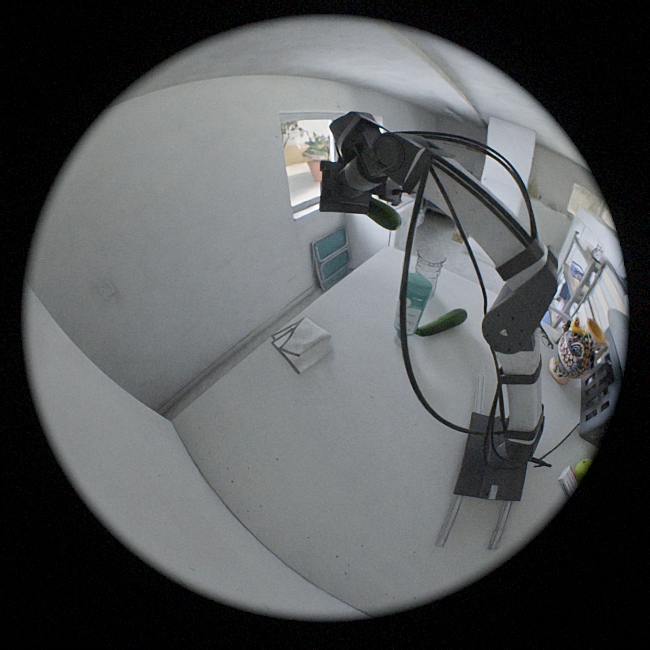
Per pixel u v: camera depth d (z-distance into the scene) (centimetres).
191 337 145.8
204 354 161.9
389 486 35.5
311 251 205.6
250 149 110.9
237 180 117.5
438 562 20.6
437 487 33.4
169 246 105.6
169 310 123.2
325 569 23.3
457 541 23.2
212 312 152.1
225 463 40.1
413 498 32.8
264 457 41.5
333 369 56.1
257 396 51.9
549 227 213.6
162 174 80.5
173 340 134.0
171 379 143.8
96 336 84.4
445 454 38.2
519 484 26.1
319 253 208.1
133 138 54.9
